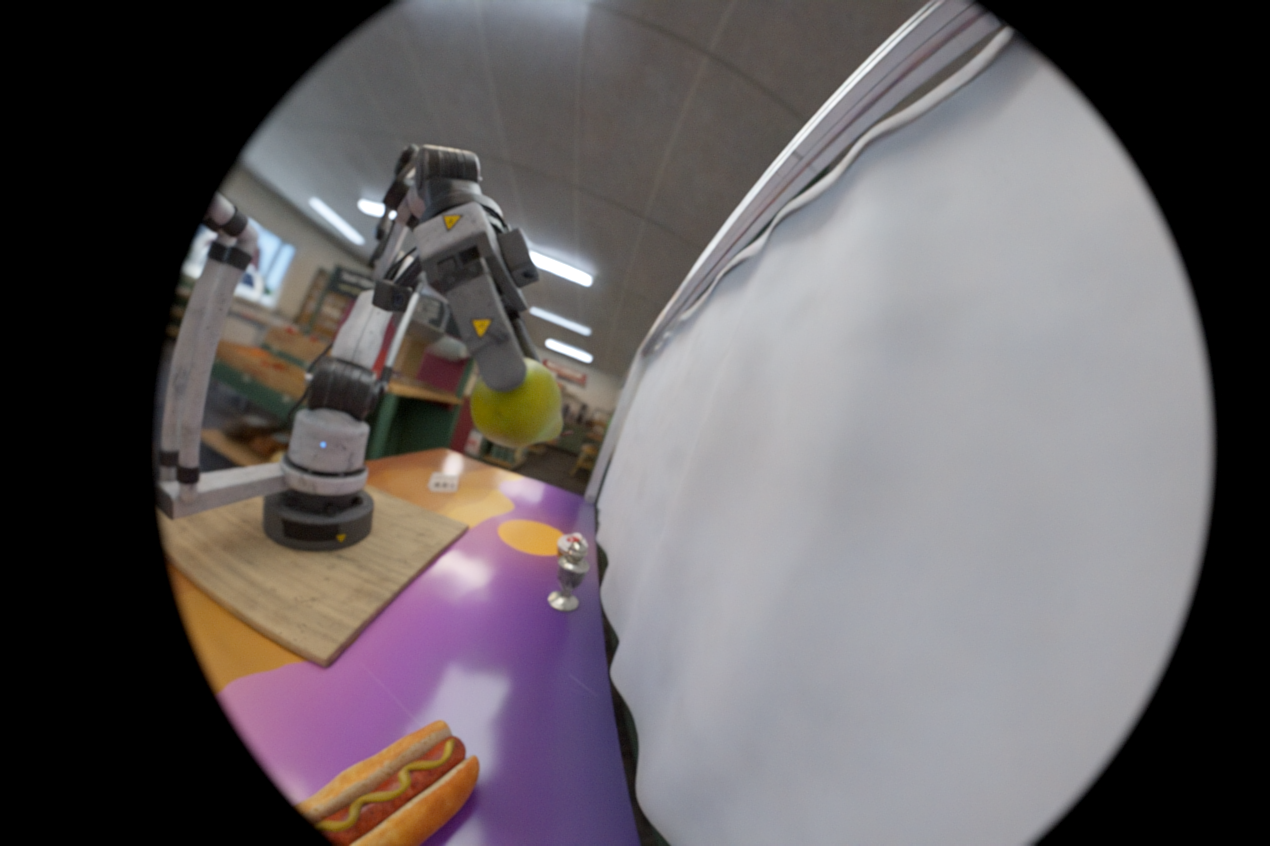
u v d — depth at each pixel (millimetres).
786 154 197
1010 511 56
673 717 149
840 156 819
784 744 89
